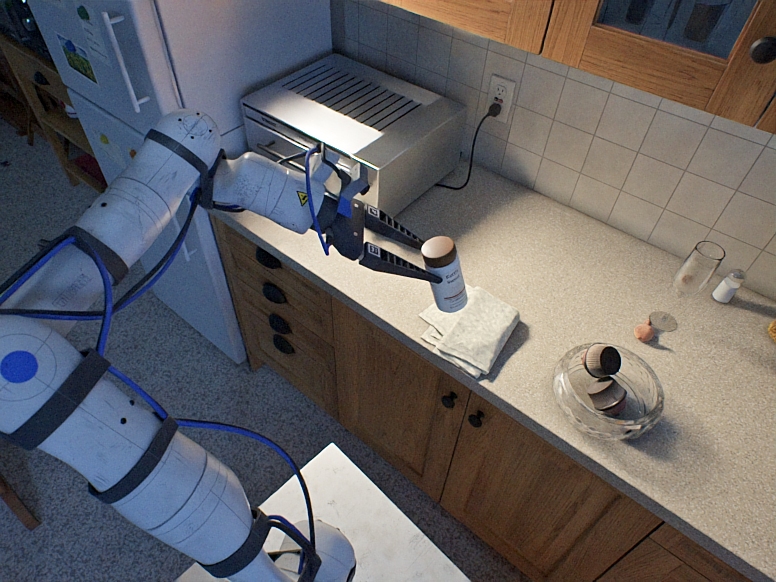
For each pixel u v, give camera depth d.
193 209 0.648
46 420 0.441
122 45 1.249
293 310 1.557
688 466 0.959
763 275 1.219
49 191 2.878
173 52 1.255
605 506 1.104
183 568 1.659
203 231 1.608
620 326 1.172
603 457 0.966
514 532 1.430
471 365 1.074
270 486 1.835
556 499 1.199
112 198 0.549
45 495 1.799
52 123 2.576
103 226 0.534
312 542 0.622
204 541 0.537
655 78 0.837
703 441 0.993
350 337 1.412
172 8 1.203
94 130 1.678
